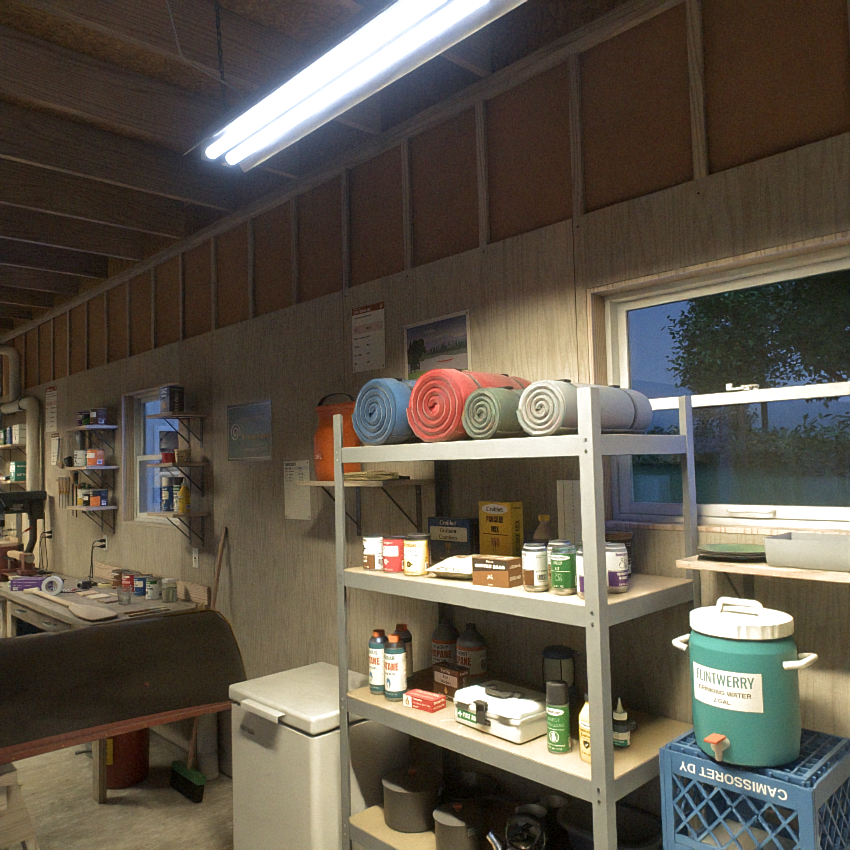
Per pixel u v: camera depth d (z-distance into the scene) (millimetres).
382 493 3016
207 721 3907
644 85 2190
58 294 6251
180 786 3733
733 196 1972
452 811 2156
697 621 1632
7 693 2572
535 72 2468
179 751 4295
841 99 1799
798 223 1850
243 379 3849
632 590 1877
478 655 2406
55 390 6081
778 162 1888
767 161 1908
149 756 4233
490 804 2414
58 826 3425
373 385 2313
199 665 3242
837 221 1785
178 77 3016
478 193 2650
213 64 2528
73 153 3368
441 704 2193
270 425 3646
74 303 5777
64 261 5057
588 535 1691
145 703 2956
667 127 2134
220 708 3279
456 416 2054
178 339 4459
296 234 3522
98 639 2970
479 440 1948
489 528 2394
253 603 3744
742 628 1553
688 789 1641
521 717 1904
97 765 3663
